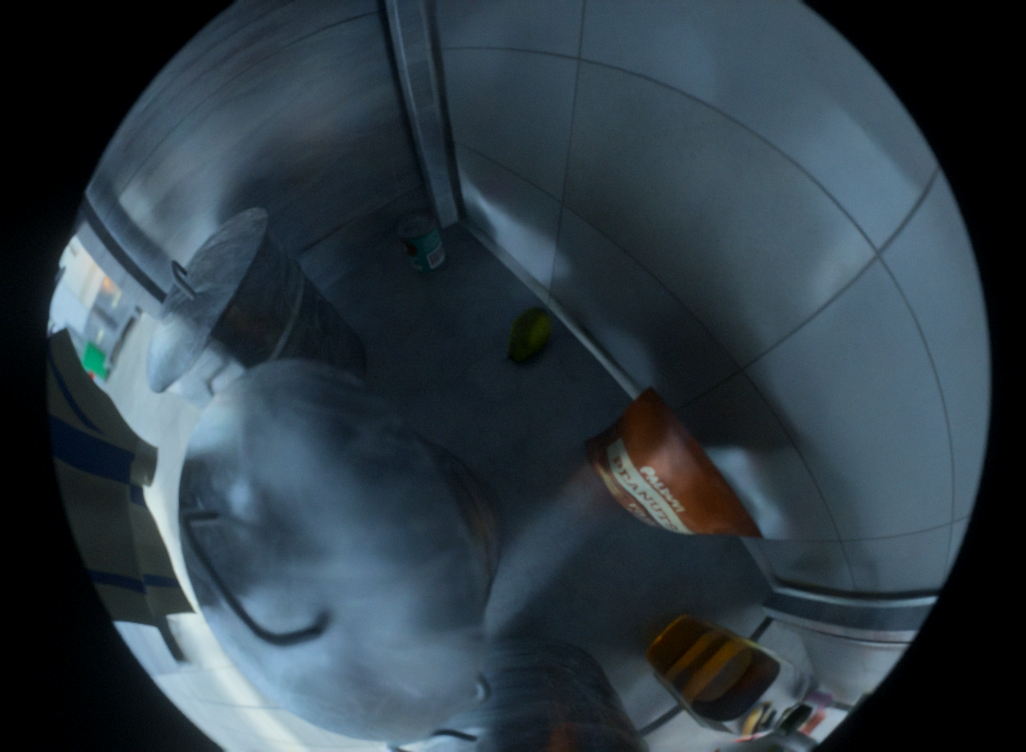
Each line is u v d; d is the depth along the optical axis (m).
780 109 0.074
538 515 0.393
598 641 0.315
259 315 0.221
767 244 0.160
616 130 0.202
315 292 0.338
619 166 0.233
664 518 0.256
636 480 0.261
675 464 0.221
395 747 0.085
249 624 0.055
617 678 0.282
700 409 0.355
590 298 0.435
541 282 0.534
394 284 0.543
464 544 0.115
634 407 0.246
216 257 0.188
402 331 0.502
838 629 0.106
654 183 0.216
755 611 0.300
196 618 0.317
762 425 0.262
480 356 0.483
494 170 0.407
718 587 0.332
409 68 0.251
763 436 0.267
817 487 0.204
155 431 0.587
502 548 0.375
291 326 0.272
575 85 0.189
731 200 0.164
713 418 0.339
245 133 0.192
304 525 0.107
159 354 0.148
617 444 0.277
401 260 0.567
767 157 0.112
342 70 0.218
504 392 0.460
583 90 0.188
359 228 0.522
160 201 0.132
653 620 0.322
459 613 0.102
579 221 0.342
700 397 0.343
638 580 0.351
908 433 0.076
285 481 0.114
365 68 0.239
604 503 0.398
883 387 0.102
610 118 0.196
